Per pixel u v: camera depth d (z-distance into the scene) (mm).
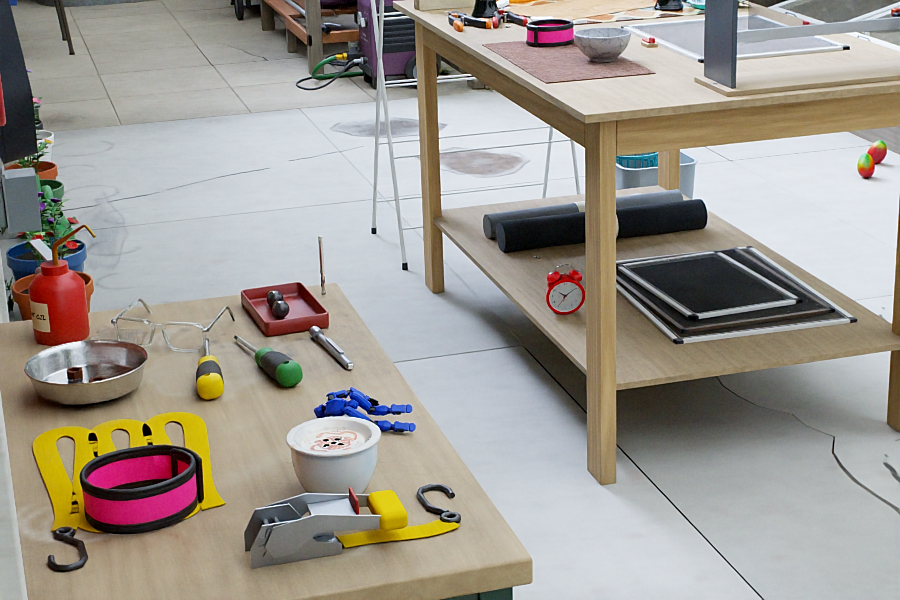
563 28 4046
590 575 3317
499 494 3678
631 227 4631
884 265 5098
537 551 3420
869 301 4793
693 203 4689
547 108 3742
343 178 6289
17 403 2031
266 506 1644
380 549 1641
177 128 7172
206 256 5413
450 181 6197
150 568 1619
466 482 1779
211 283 5147
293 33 8490
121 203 6057
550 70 3783
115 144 6930
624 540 3453
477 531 1671
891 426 3952
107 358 2112
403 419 1946
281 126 7143
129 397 2038
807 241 5353
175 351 2184
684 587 3259
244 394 2035
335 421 1784
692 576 3300
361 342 2193
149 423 1952
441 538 1659
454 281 5088
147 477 1778
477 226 4817
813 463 3776
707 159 6378
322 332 2201
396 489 1768
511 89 3985
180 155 6713
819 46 3962
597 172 3478
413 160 6513
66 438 1925
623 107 3413
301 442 1751
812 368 4320
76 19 10008
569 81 3675
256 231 5663
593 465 3733
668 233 4690
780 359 3751
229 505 1745
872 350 3805
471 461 3847
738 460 3804
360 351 2161
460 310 4836
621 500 3630
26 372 2018
